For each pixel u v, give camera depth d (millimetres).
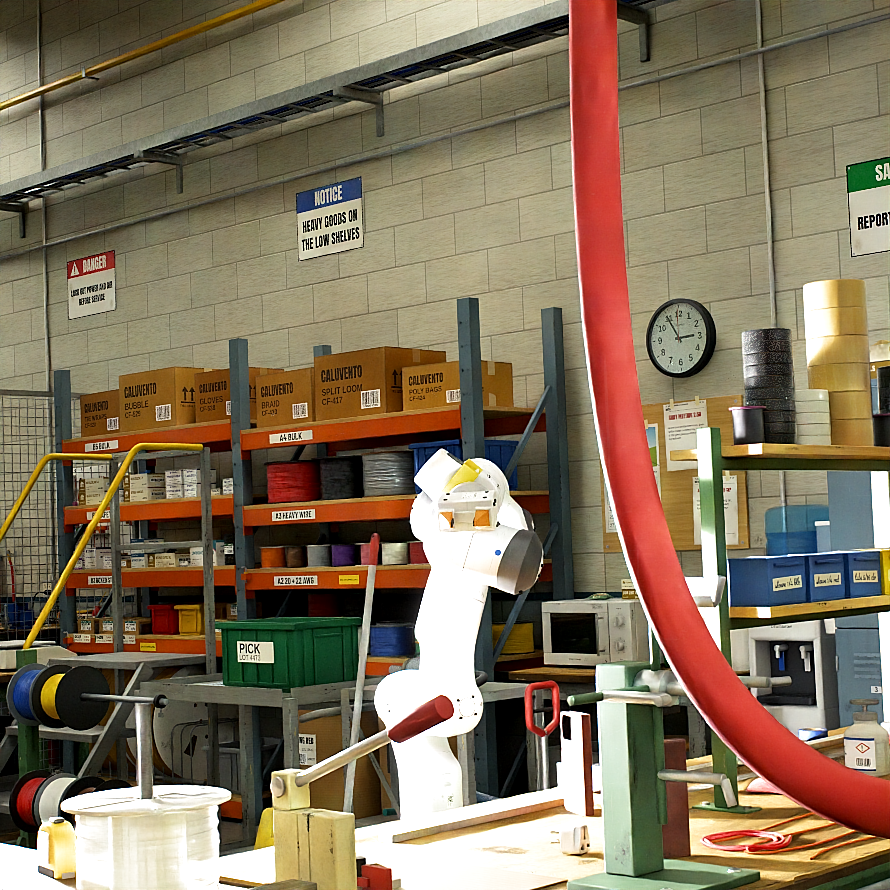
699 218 6846
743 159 6701
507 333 7573
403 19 8076
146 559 8440
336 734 7507
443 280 7861
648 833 2034
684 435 6861
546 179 7425
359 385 7363
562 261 7353
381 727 7260
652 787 2046
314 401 7625
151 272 9471
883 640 3587
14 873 2258
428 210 7937
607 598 6856
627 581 6742
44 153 10260
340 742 7505
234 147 8967
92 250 9883
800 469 2748
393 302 8094
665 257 6963
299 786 1765
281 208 8688
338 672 5289
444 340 7850
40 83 10278
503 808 2568
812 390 2736
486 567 2496
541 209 7443
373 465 7305
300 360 8565
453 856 2257
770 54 6620
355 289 8284
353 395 7388
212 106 9105
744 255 6691
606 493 7140
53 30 10212
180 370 8296
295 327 8596
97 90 9873
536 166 7468
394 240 8096
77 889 2134
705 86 6836
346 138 8347
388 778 7199
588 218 585
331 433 7425
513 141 7566
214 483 8218
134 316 9579
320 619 5493
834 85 6417
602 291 582
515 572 2488
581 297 588
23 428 10377
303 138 8575
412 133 8021
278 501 7755
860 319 2827
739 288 6705
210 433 8029
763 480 6612
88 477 9844
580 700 1914
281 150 8695
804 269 6497
